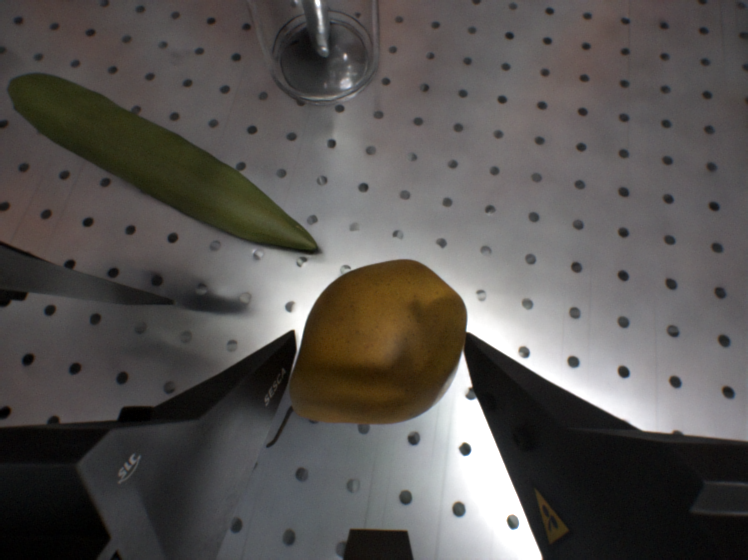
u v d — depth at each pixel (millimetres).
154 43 193
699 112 181
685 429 142
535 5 200
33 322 154
